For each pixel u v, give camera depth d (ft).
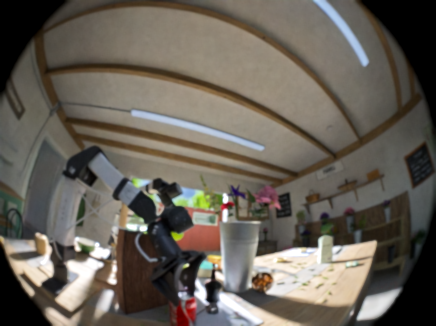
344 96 3.635
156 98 5.147
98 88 4.068
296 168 10.560
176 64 3.752
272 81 4.137
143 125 6.753
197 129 6.768
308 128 6.103
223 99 5.219
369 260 0.804
